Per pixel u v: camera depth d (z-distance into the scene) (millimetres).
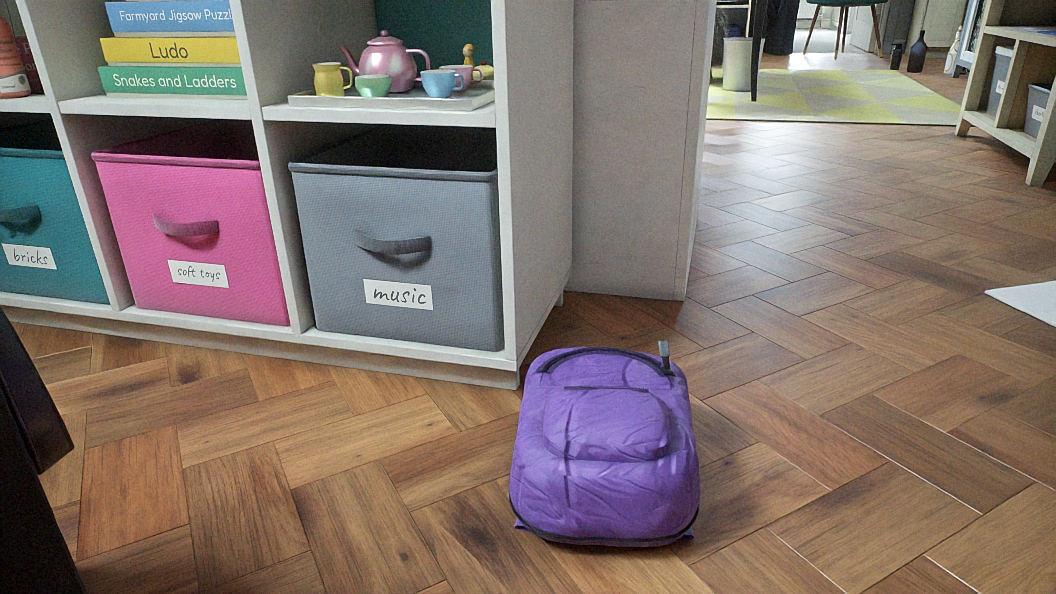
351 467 870
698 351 1125
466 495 817
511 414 972
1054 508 776
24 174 1110
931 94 3512
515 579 700
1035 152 1953
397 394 1025
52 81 1001
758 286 1360
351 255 998
